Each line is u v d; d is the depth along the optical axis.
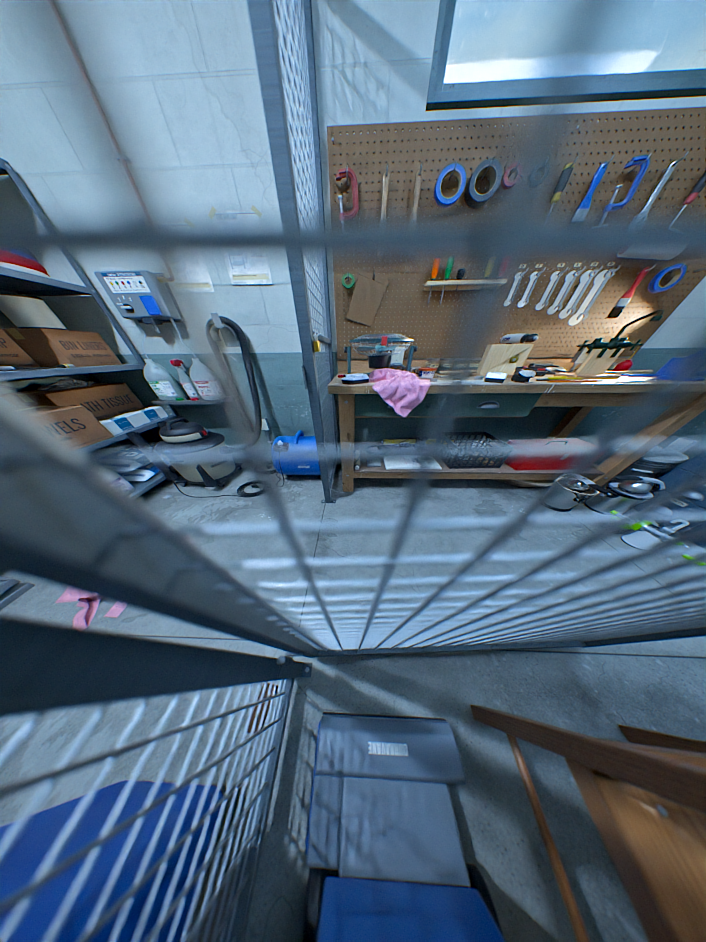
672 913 0.213
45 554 0.070
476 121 0.740
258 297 1.129
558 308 1.106
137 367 1.332
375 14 0.633
